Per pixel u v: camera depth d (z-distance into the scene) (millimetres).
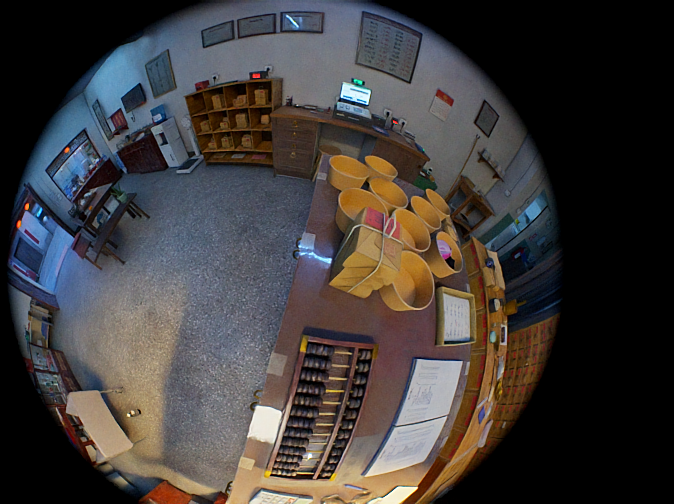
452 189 1485
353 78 790
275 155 1652
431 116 807
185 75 831
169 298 1294
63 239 1719
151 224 1670
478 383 268
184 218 1687
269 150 1797
